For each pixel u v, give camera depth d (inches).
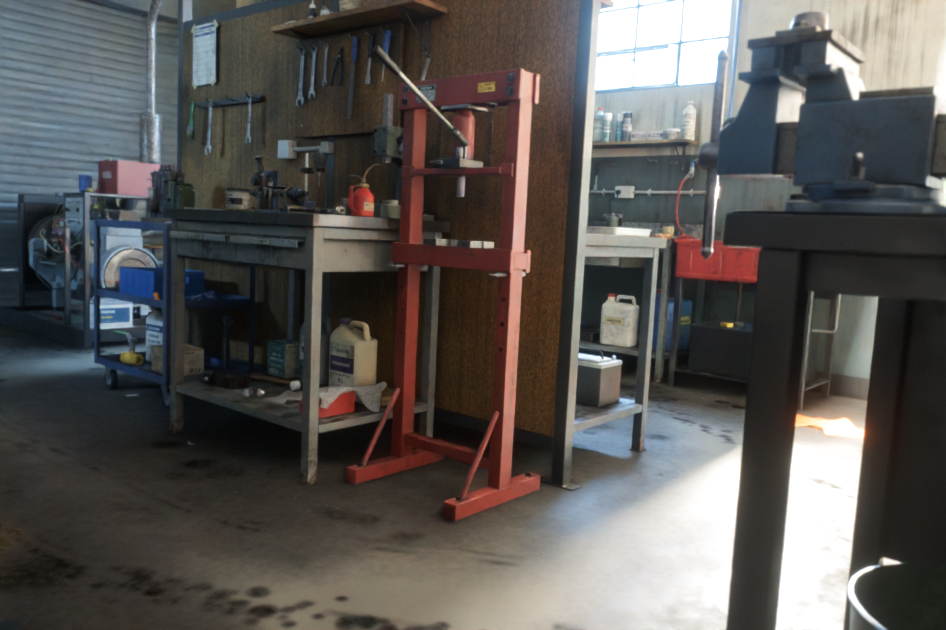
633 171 213.79
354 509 93.89
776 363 29.81
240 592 71.50
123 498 93.77
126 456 110.16
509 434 98.08
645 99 210.35
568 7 101.22
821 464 123.60
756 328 30.24
